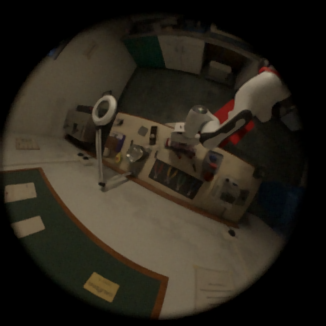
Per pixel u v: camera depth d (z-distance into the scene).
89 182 0.501
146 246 0.281
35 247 0.082
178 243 0.337
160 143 0.765
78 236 0.197
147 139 0.792
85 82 0.938
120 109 1.817
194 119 0.384
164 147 0.759
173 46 0.828
